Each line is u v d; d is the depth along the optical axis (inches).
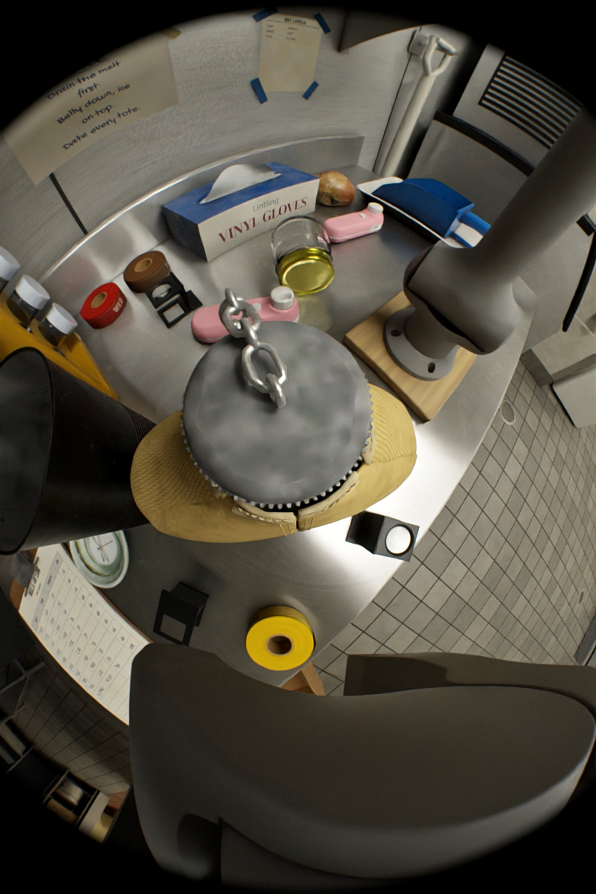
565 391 51.76
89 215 6.75
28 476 4.19
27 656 27.22
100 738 25.47
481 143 10.09
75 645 7.56
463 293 6.64
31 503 4.02
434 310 9.08
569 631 45.52
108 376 10.38
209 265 11.95
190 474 3.60
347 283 12.56
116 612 8.49
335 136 11.60
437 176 18.24
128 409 5.86
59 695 26.69
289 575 9.95
